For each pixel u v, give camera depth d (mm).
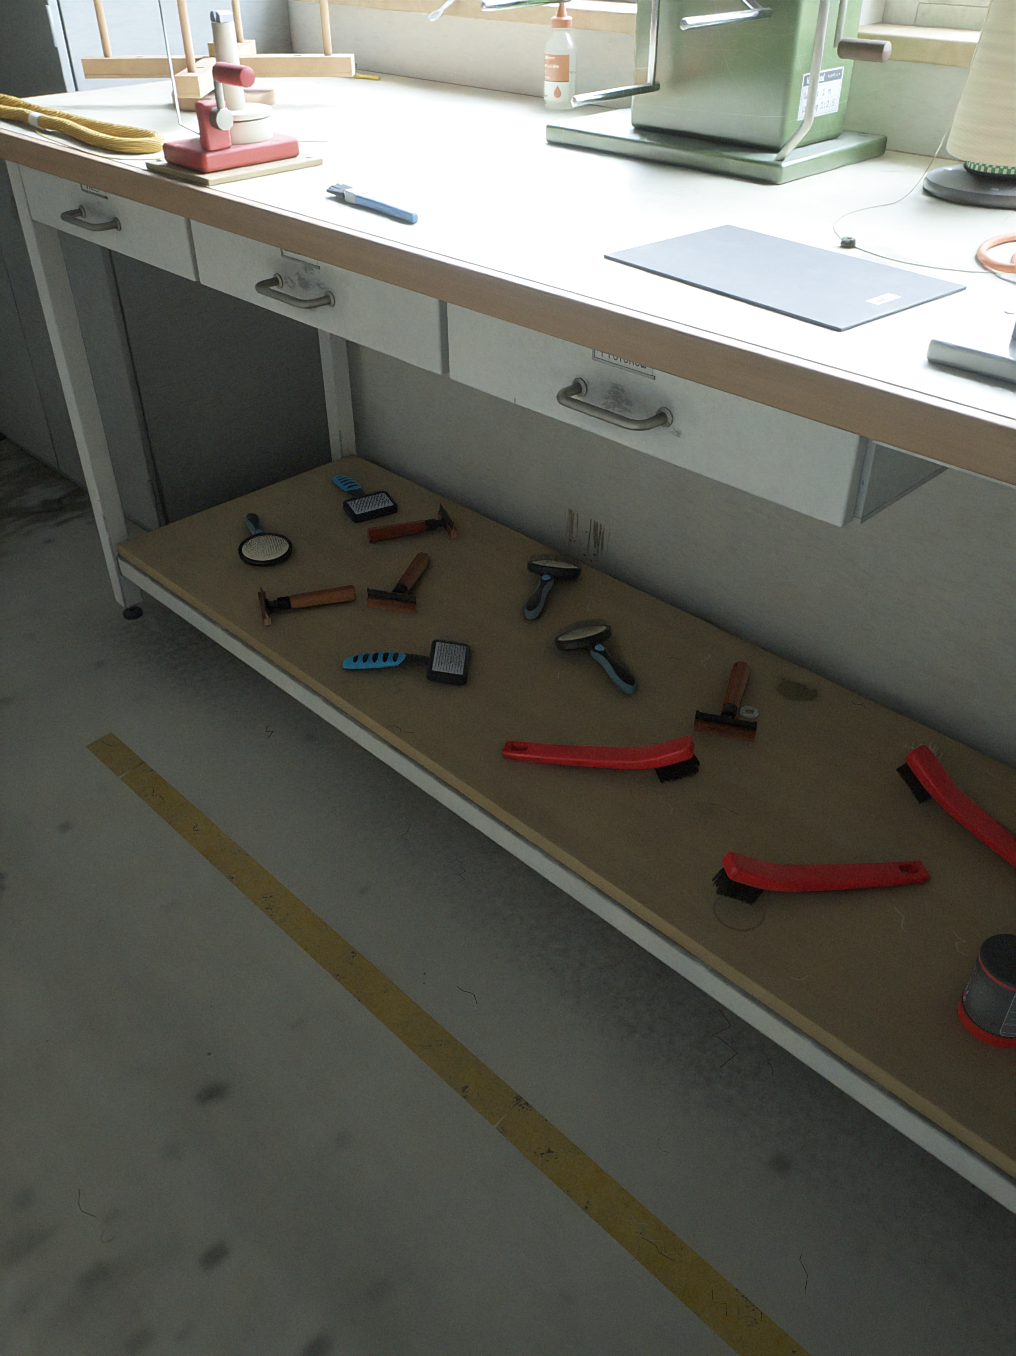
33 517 2515
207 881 1599
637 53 1291
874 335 803
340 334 1265
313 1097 1315
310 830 1683
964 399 705
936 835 1423
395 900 1567
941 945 1277
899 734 1590
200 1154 1257
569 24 1515
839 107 1257
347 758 1820
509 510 2164
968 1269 1147
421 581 1944
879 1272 1146
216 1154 1257
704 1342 1092
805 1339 1094
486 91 1723
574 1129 1279
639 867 1381
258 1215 1199
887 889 1348
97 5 1570
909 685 1661
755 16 1131
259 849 1651
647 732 1598
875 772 1523
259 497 2212
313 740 1858
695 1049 1364
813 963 1257
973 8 1286
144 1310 1121
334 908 1555
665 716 1628
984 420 681
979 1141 1086
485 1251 1166
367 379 2319
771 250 975
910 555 1567
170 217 1422
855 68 1341
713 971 1280
